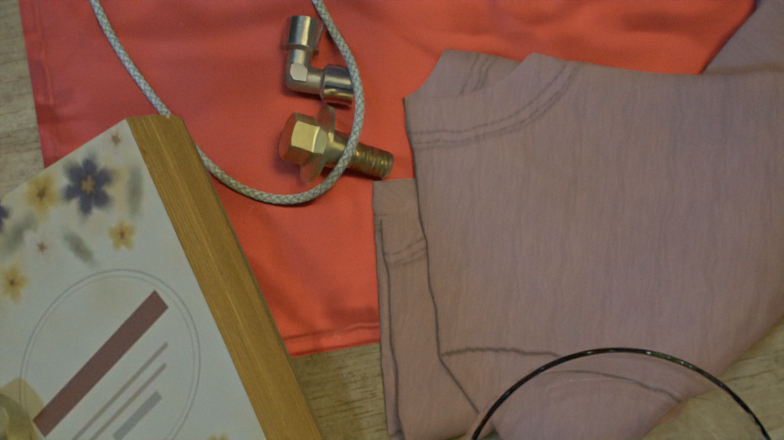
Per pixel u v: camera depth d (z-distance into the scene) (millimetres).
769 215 585
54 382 553
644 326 589
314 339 605
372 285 608
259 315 543
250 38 622
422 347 599
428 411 591
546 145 611
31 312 555
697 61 622
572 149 611
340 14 624
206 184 554
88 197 537
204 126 617
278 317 607
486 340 596
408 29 623
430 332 600
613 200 607
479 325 597
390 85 620
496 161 610
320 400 603
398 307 603
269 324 548
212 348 520
